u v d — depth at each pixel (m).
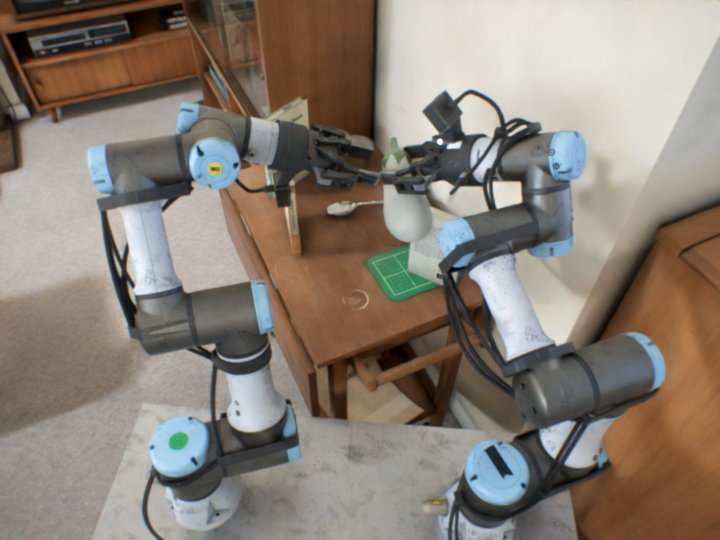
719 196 0.934
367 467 1.007
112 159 0.681
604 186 0.869
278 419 0.828
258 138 0.793
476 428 1.605
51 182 2.473
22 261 2.151
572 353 0.670
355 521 0.944
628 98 0.776
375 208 1.311
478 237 0.700
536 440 0.840
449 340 1.259
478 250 0.690
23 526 1.497
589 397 0.636
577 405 0.634
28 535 1.482
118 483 0.987
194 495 0.868
